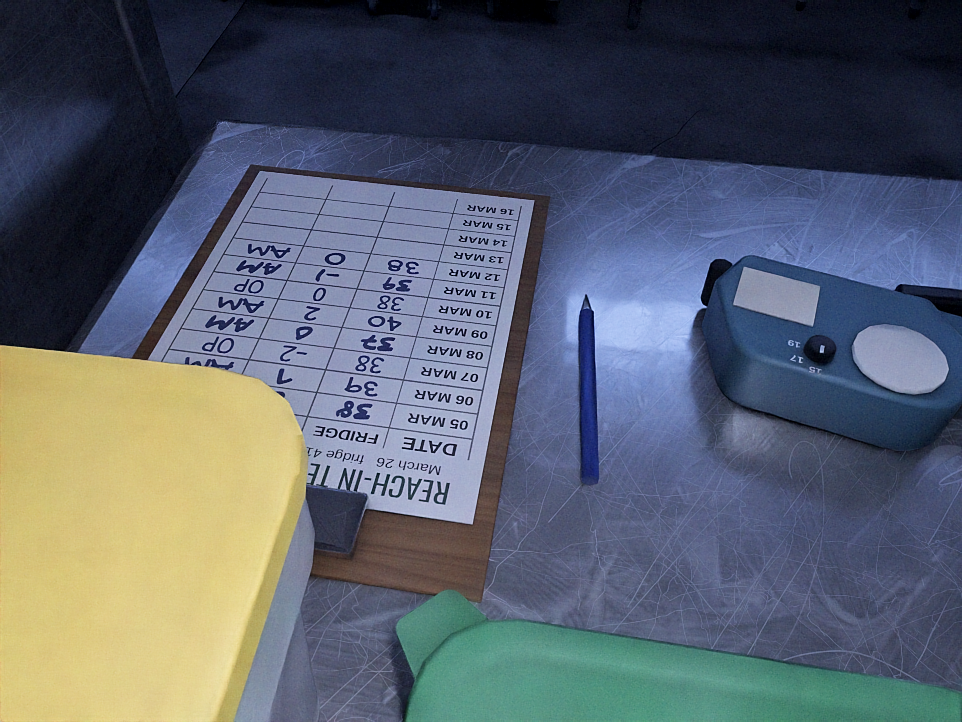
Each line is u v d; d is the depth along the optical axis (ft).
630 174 2.004
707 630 1.216
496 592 1.253
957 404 1.356
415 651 0.875
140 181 2.161
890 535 1.329
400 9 9.106
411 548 1.289
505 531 1.325
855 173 2.018
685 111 7.720
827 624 1.224
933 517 1.353
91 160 1.925
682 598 1.250
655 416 1.490
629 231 1.853
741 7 9.244
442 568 1.266
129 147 2.088
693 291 1.720
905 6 9.312
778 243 1.831
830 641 1.206
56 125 1.779
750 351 1.418
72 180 1.858
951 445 1.454
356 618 1.222
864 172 2.026
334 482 1.368
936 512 1.359
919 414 1.358
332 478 1.373
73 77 1.823
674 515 1.349
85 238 1.933
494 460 1.406
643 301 1.697
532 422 1.478
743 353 1.424
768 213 1.905
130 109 2.075
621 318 1.662
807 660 1.187
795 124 7.589
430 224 1.839
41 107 1.722
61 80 1.781
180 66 8.183
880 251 1.816
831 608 1.242
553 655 0.844
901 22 9.037
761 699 0.822
